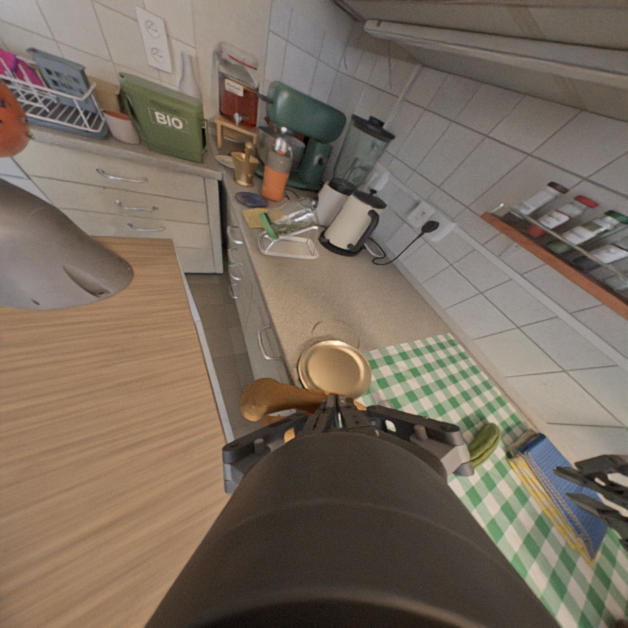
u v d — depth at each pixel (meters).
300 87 0.979
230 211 0.909
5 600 0.209
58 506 0.255
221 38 0.795
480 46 0.329
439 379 0.507
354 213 0.598
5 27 0.665
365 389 0.406
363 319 0.552
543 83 0.374
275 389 0.285
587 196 0.399
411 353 0.531
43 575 0.224
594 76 0.250
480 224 0.559
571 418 0.463
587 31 0.228
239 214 0.669
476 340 0.611
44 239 0.309
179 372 0.393
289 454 0.056
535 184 0.458
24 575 0.221
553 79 0.347
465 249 0.600
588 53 0.245
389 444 0.061
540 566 0.324
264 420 0.223
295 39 0.840
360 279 0.671
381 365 0.472
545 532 0.360
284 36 0.826
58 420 0.300
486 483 0.380
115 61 0.778
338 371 0.421
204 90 0.911
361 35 0.818
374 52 0.778
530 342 0.505
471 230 0.579
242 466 0.094
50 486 0.262
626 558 0.381
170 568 0.254
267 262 0.565
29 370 0.323
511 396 0.547
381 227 0.866
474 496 0.357
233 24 0.773
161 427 0.334
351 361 0.448
